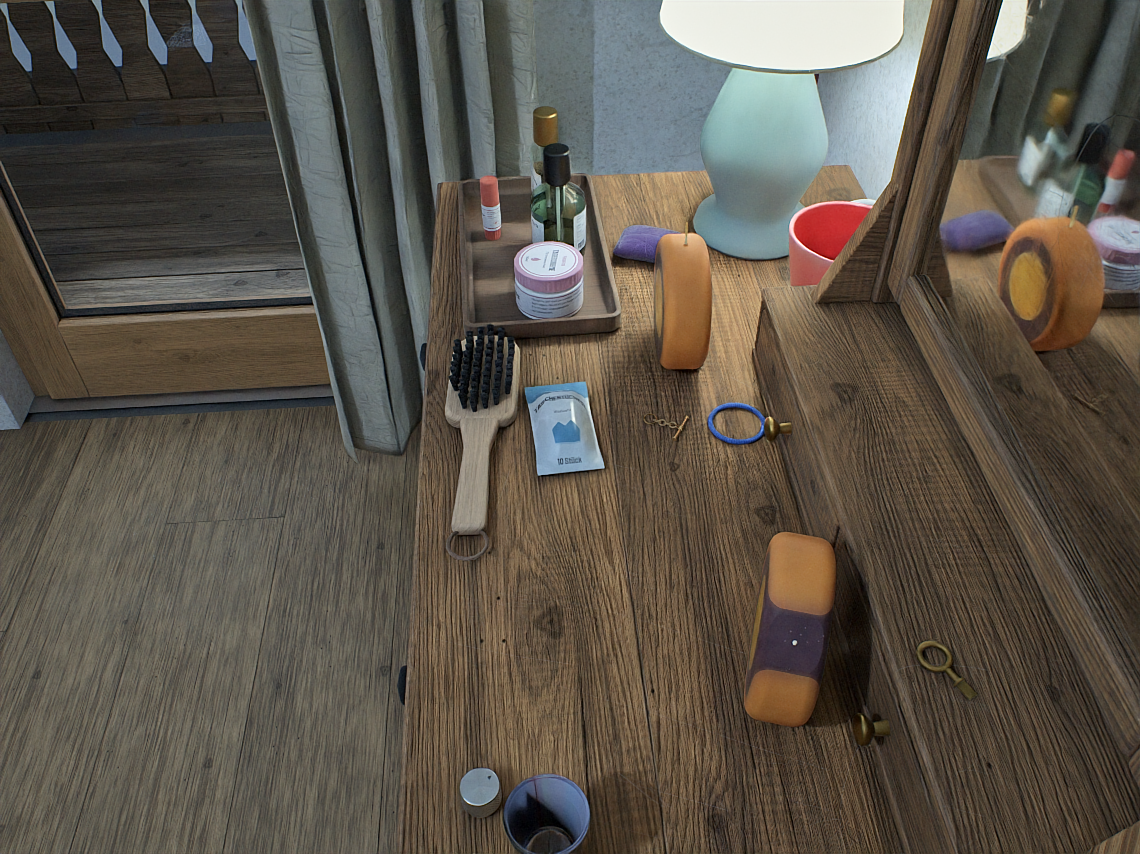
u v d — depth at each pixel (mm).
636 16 1579
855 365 778
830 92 1287
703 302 817
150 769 1535
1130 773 530
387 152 1599
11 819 1477
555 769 621
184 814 1482
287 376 2148
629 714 648
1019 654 586
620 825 595
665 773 618
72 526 1897
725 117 951
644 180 1142
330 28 1372
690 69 1648
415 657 681
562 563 739
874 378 767
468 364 866
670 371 897
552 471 800
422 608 711
